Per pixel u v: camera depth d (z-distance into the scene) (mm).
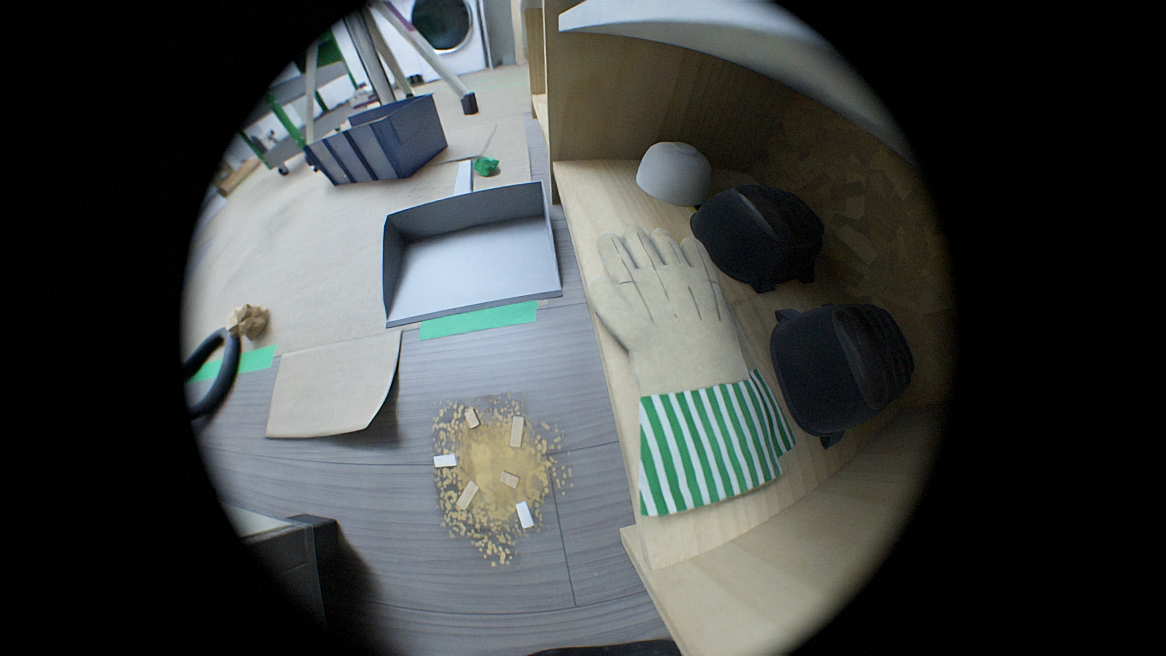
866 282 189
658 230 209
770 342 181
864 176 152
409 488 196
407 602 136
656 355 153
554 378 257
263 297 303
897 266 143
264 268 343
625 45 164
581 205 256
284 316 282
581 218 245
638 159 322
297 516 142
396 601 135
